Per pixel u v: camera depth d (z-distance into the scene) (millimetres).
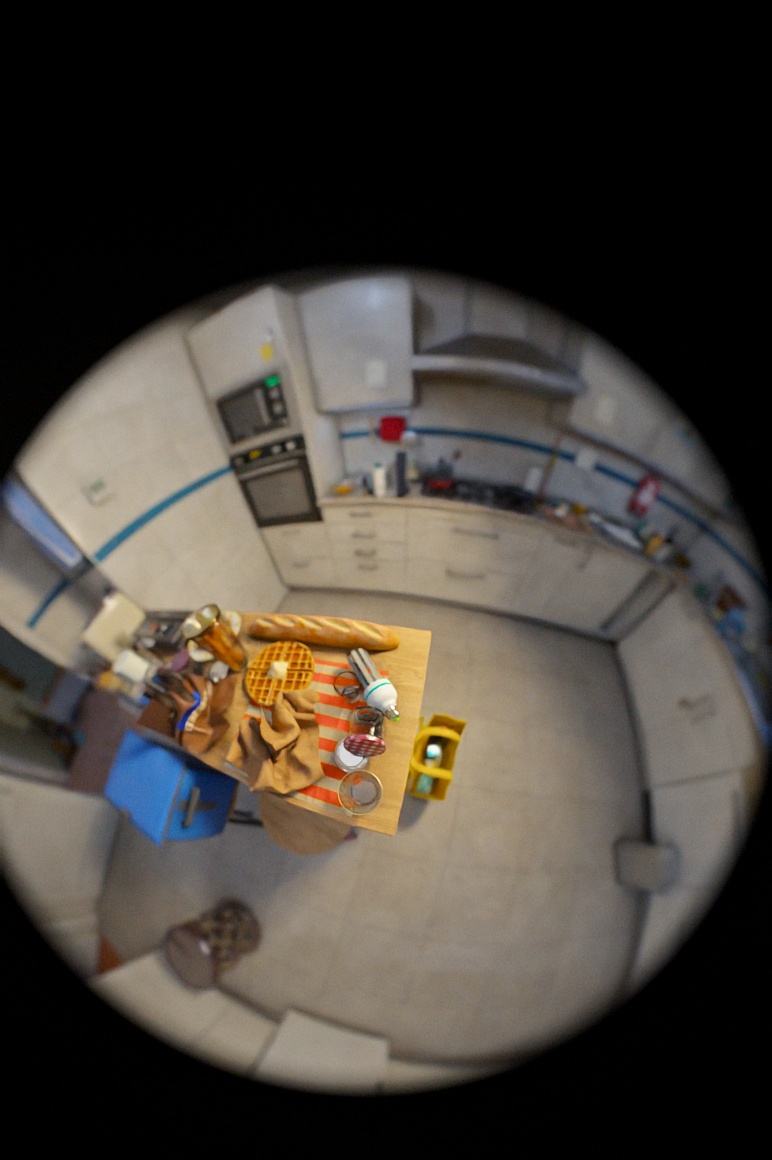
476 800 1068
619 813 823
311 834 545
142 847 987
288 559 1708
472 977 552
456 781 1137
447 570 1428
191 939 466
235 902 854
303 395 678
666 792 620
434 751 1104
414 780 1171
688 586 601
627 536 810
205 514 991
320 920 813
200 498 913
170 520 800
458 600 1658
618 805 850
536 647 1513
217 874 939
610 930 466
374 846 1012
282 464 943
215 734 434
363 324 371
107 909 666
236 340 336
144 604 814
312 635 499
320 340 452
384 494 1097
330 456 1143
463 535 1184
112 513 509
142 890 817
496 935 664
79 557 451
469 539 1194
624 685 1216
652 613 906
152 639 562
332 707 446
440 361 445
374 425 1040
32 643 520
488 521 1049
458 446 1039
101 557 538
